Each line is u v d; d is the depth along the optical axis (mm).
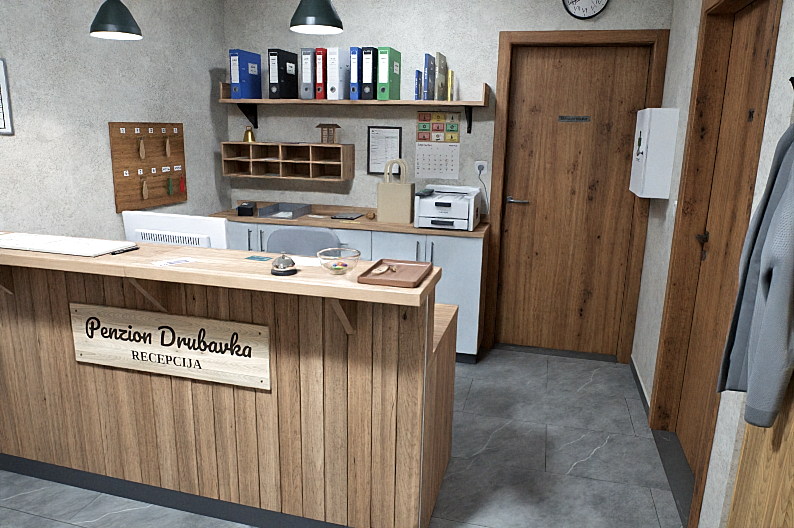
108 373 2203
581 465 2639
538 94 3705
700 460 2065
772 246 1366
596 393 3375
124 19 2285
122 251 2014
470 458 2680
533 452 2740
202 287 2007
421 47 3721
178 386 2129
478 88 3686
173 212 3650
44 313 2222
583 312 3936
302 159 4006
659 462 2672
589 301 3909
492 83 3657
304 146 4066
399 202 3716
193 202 3851
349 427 1977
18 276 2215
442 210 3493
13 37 2457
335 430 1994
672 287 2793
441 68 3556
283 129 4087
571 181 3770
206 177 3976
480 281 3568
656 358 2955
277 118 4081
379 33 3770
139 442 2239
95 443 2302
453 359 2539
